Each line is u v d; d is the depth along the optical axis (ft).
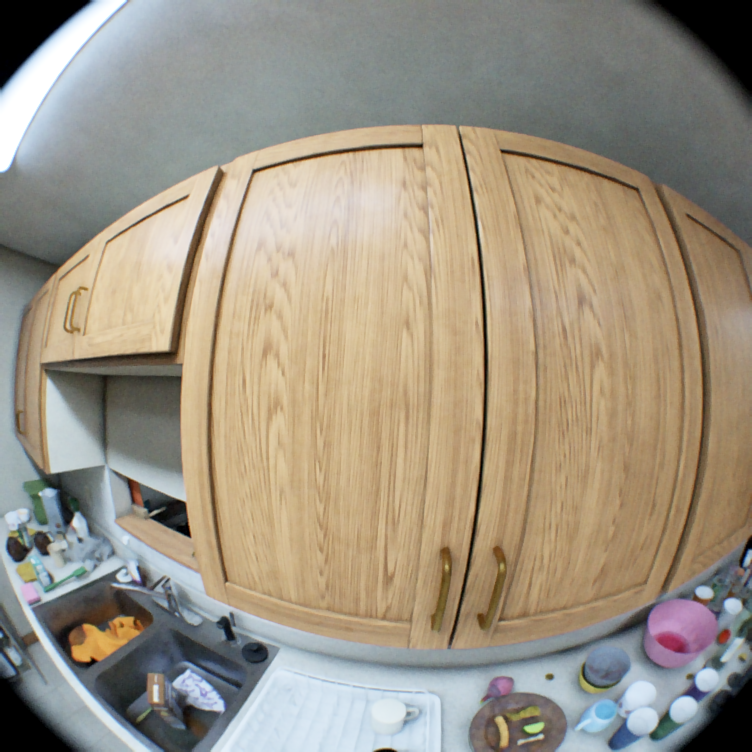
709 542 0.546
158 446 2.259
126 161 1.362
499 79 0.995
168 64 0.567
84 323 1.212
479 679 1.403
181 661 1.456
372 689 1.399
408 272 0.893
